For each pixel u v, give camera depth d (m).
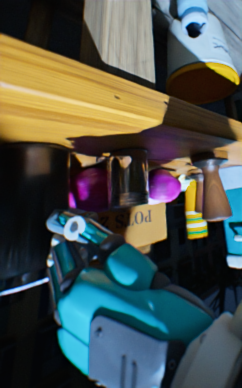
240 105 1.642
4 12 0.906
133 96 0.151
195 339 0.080
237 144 0.270
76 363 0.090
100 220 0.348
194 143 0.238
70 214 0.118
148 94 0.163
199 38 0.631
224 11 0.699
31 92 0.104
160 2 0.639
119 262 0.097
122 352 0.078
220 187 0.285
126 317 0.083
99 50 0.160
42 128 0.146
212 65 0.585
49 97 0.110
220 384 0.066
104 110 0.132
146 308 0.084
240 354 0.074
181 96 0.742
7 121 0.130
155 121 0.161
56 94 0.112
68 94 0.116
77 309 0.087
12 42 0.104
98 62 0.156
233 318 0.080
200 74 0.623
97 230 0.111
